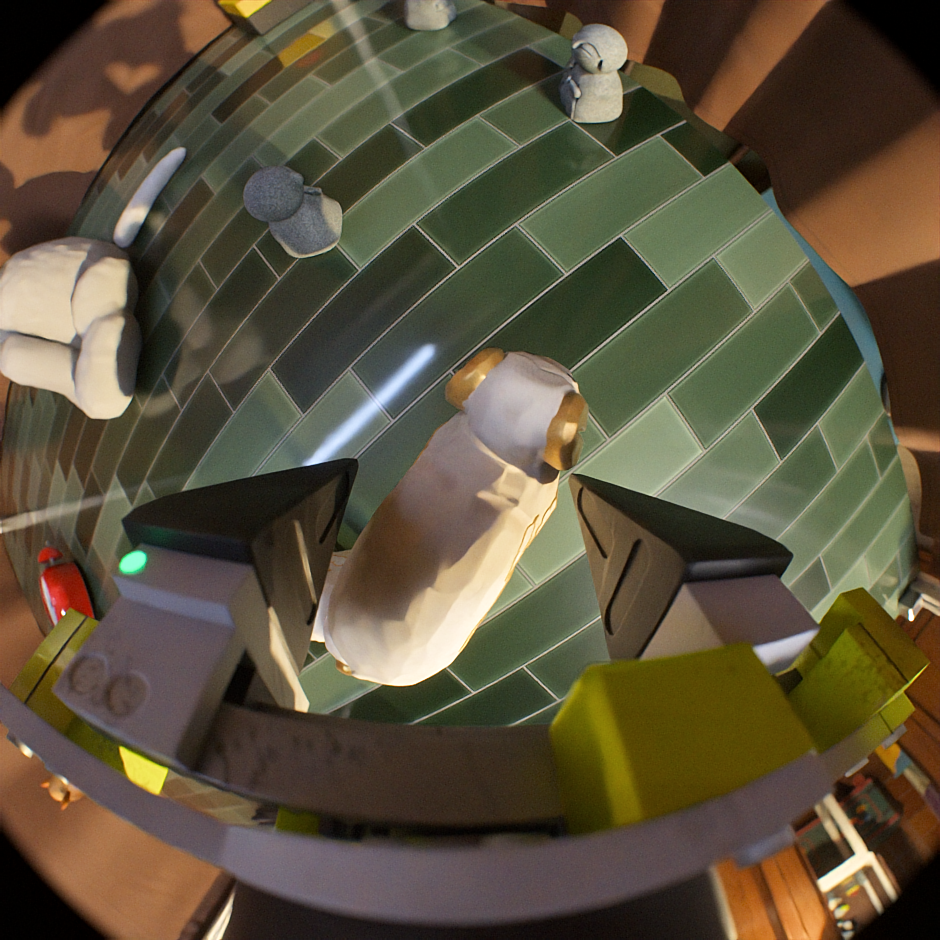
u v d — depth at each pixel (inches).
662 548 2.14
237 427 7.62
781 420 6.26
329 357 7.12
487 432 3.18
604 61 3.73
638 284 6.24
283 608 2.02
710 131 19.64
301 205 5.32
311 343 7.12
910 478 26.14
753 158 18.99
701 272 6.02
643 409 6.62
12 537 11.56
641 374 6.52
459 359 6.86
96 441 8.47
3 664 8.10
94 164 6.42
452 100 5.85
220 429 7.69
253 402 7.47
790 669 1.98
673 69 4.75
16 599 11.58
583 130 5.72
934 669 14.45
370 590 3.22
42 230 6.24
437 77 5.73
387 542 3.27
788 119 3.56
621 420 6.71
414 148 6.18
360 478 7.44
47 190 5.00
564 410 2.99
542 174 6.05
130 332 6.70
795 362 6.01
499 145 6.01
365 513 7.55
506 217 6.30
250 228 6.83
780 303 5.85
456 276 6.61
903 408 5.19
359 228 6.62
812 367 5.96
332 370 7.16
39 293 4.15
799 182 4.35
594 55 3.69
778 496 6.51
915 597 5.72
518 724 8.05
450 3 4.58
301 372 7.24
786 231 5.49
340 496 3.40
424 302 6.75
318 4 5.10
